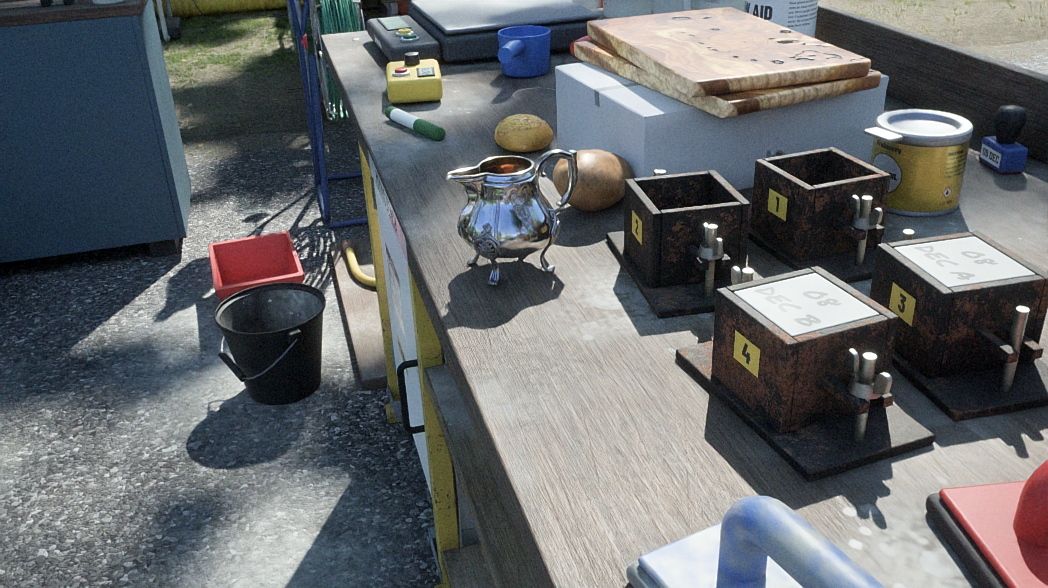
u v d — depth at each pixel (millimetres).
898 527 566
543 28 1531
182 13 6566
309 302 2341
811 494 596
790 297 662
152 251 3049
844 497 592
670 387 709
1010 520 538
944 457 623
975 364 692
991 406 658
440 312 829
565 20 1612
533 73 1505
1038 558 511
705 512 585
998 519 540
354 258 2859
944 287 665
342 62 1652
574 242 946
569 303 833
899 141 943
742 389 671
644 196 838
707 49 1049
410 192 1087
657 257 822
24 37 2669
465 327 803
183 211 3064
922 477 606
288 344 2176
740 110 943
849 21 1401
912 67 1281
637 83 1079
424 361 1438
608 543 564
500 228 840
